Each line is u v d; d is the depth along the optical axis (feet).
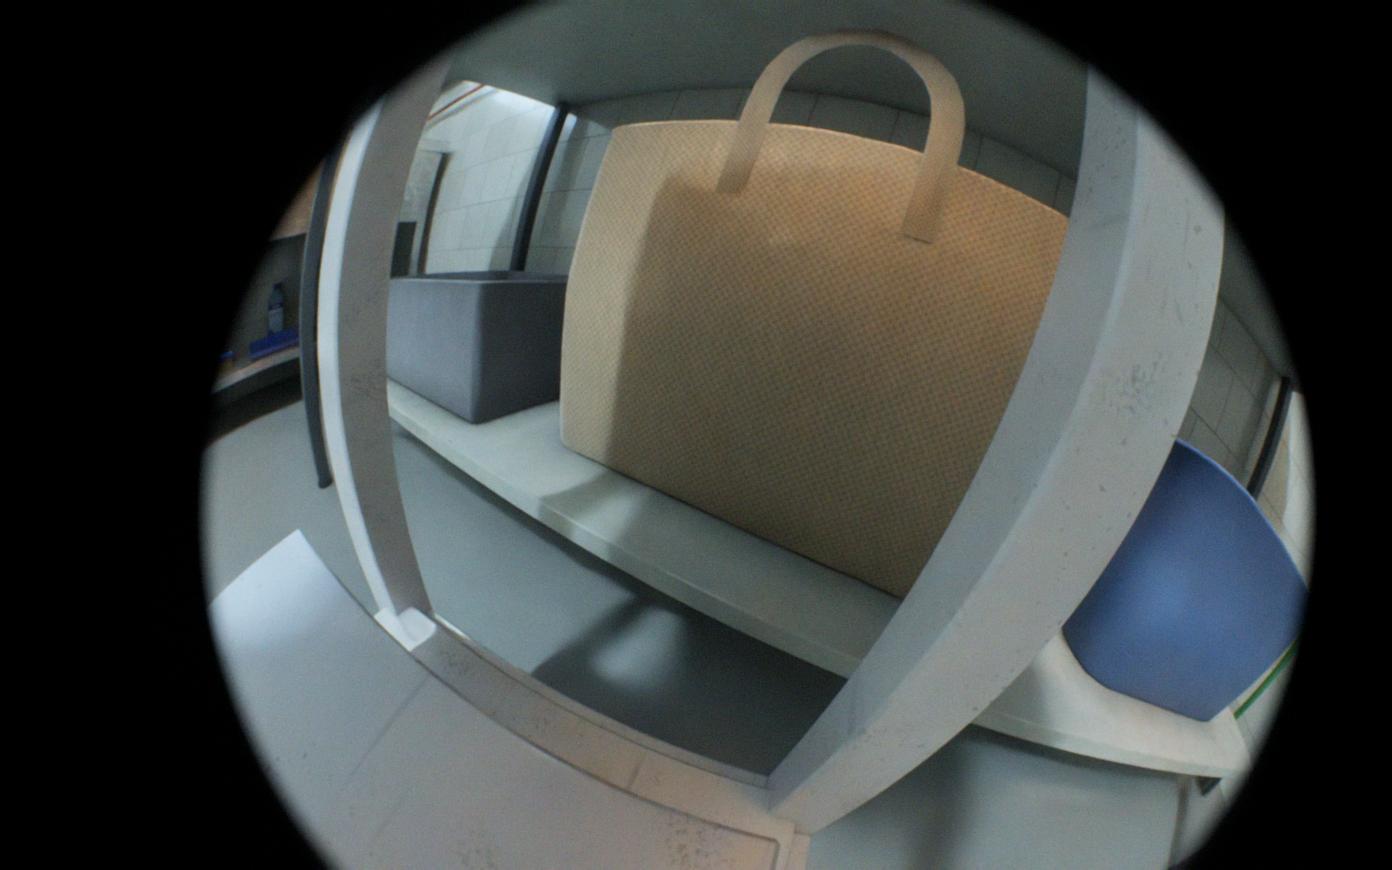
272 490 1.160
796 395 0.919
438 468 2.070
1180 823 0.780
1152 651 0.755
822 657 0.872
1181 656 0.705
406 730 0.187
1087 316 0.169
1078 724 0.754
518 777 0.206
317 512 1.294
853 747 0.358
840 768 0.384
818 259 0.762
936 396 0.800
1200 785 0.941
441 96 1.717
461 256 2.673
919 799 1.190
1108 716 0.787
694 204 0.782
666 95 1.588
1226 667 0.608
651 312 0.941
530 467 1.125
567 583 1.706
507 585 1.561
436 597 1.334
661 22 0.738
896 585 1.053
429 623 0.573
